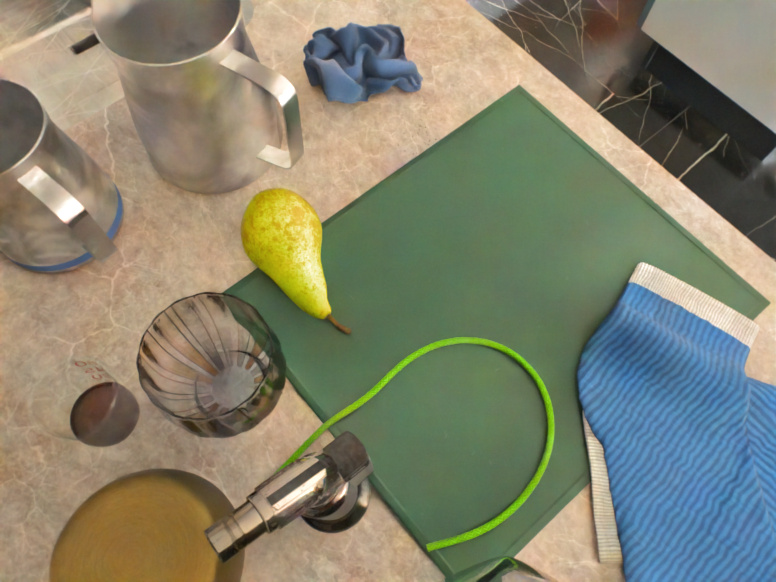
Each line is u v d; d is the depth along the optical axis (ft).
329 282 1.517
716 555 1.276
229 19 1.460
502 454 1.365
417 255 1.552
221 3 1.414
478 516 1.313
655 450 1.349
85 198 1.404
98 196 1.447
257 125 1.497
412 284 1.521
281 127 1.664
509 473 1.349
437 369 1.437
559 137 1.707
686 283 1.542
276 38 1.831
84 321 1.469
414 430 1.381
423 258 1.549
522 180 1.648
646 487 1.318
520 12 6.212
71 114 1.697
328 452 1.013
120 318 1.474
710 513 1.308
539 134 1.709
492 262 1.550
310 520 1.282
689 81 5.650
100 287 1.504
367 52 1.723
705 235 1.606
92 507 1.169
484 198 1.623
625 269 1.552
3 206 1.274
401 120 1.725
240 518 0.895
